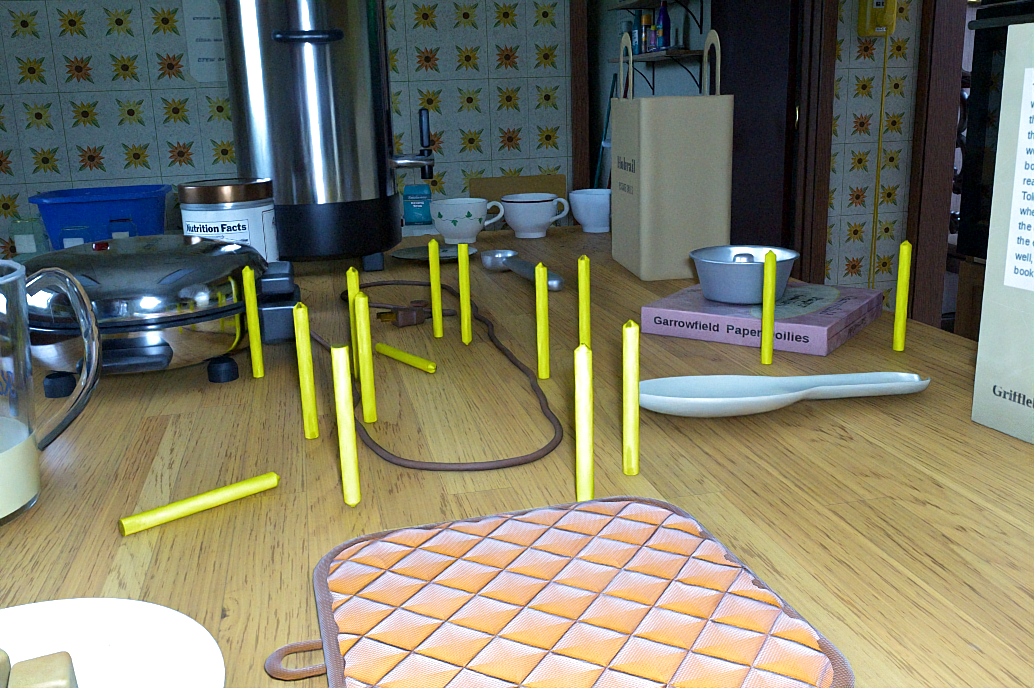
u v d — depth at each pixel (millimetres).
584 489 486
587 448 480
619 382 710
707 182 1071
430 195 2830
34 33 2738
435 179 3104
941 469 529
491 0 3005
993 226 568
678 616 369
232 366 748
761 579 402
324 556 432
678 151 1058
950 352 759
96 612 376
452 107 3060
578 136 3163
